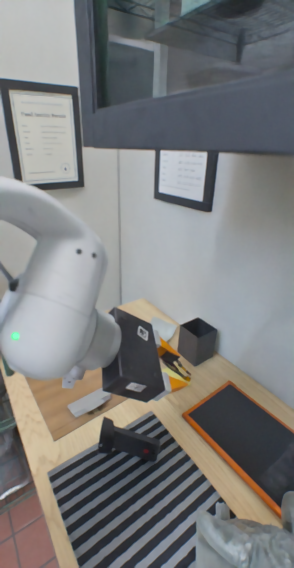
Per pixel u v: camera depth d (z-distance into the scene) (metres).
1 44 0.767
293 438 0.595
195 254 0.853
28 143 0.883
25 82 0.814
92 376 0.770
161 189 0.894
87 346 0.323
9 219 0.235
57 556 0.433
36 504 1.144
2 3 0.737
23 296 0.231
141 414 0.665
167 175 0.854
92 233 0.251
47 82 0.862
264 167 0.602
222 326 0.827
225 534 0.305
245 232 0.683
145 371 0.361
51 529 0.463
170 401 0.699
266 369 0.726
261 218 0.638
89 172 1.046
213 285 0.820
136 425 0.637
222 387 0.723
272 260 0.639
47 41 0.823
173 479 0.533
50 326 0.222
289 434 0.603
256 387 0.738
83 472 0.544
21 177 0.904
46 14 0.798
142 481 0.530
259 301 0.696
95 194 1.093
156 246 1.017
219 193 0.722
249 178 0.639
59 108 0.894
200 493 0.511
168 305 1.041
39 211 0.219
